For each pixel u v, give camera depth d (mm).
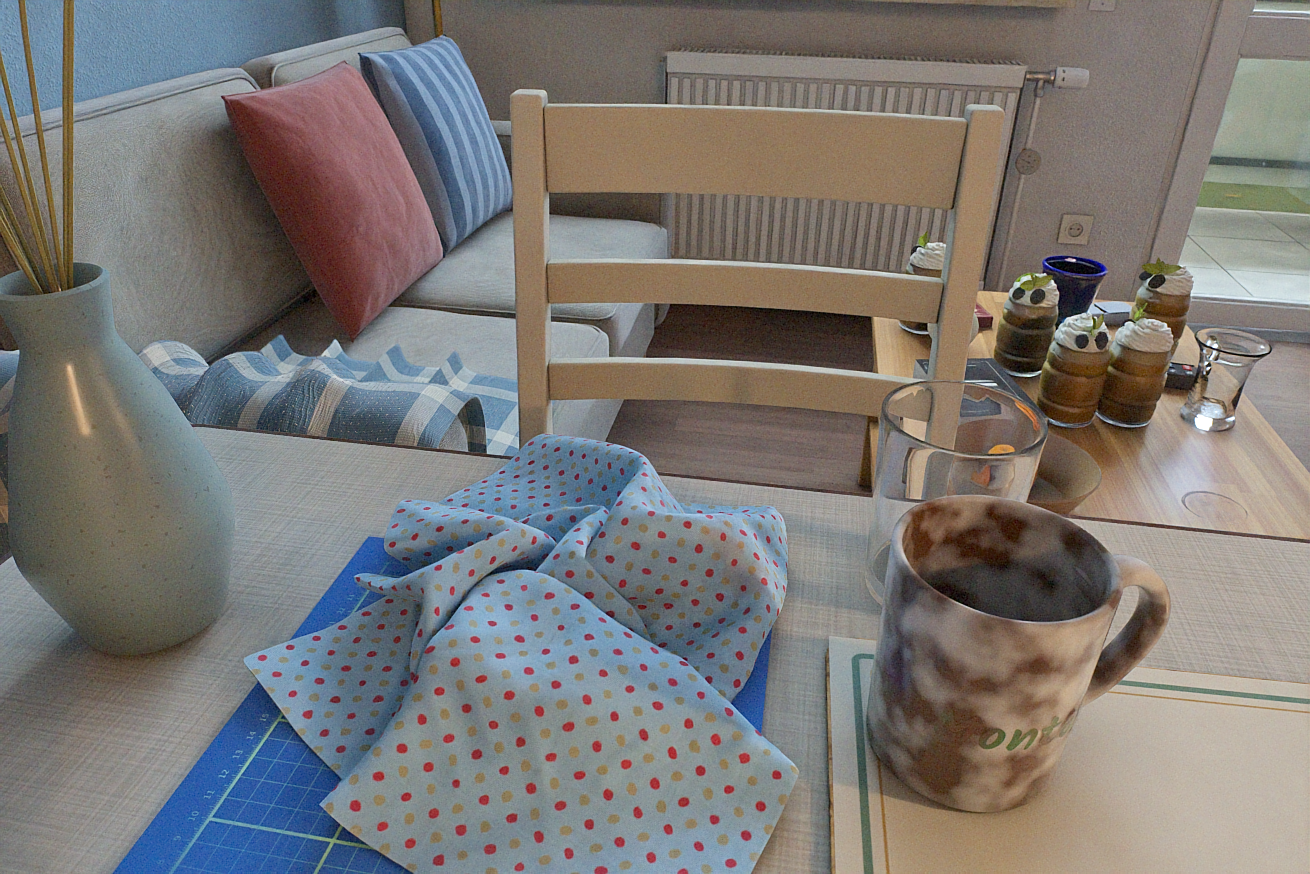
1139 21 2273
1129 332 1249
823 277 839
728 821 344
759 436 2115
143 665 417
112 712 392
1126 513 1108
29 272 351
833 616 453
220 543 416
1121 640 370
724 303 865
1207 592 472
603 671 370
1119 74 2337
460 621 381
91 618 394
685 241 2614
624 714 361
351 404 931
